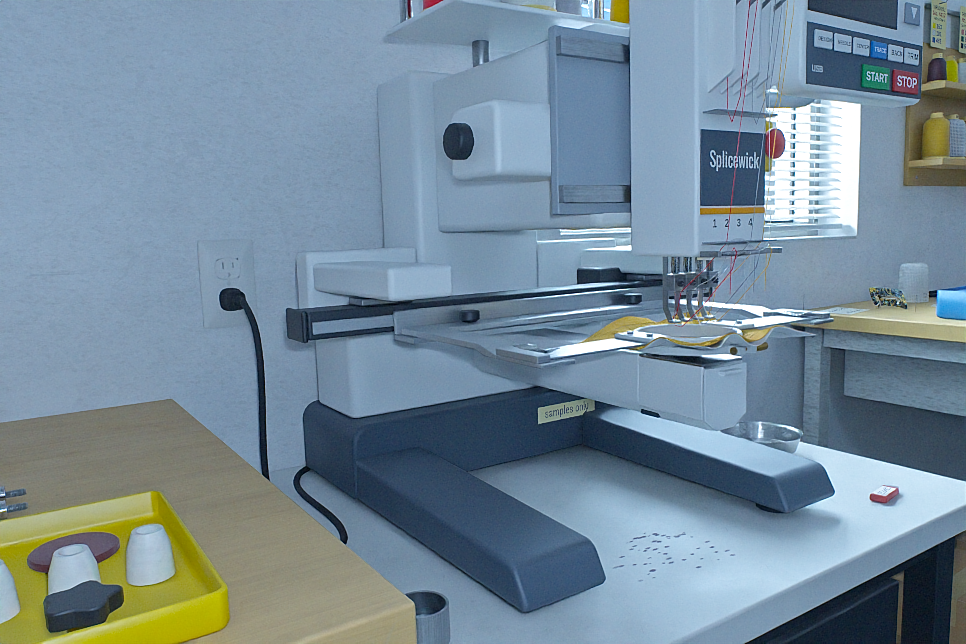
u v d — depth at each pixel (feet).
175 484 2.007
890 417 6.306
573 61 2.162
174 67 3.010
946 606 2.910
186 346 3.131
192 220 3.100
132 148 2.952
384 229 3.297
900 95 2.752
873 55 2.619
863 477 3.028
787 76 2.468
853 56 2.568
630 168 2.321
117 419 2.759
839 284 5.717
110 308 2.959
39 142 2.777
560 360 1.938
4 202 2.734
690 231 2.094
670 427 3.174
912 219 6.223
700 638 1.934
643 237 2.247
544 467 3.290
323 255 2.828
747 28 1.946
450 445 3.039
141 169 2.977
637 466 3.262
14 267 2.769
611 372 2.475
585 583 2.051
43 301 2.830
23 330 2.802
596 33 2.200
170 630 1.195
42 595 1.373
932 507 2.691
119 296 2.974
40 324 2.831
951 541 2.884
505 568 1.995
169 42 2.992
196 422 2.678
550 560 2.033
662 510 2.752
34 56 2.744
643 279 3.207
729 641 2.002
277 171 3.277
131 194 2.965
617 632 1.936
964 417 7.055
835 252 5.651
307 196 3.361
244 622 1.276
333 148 3.408
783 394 5.446
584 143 2.211
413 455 2.854
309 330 2.381
